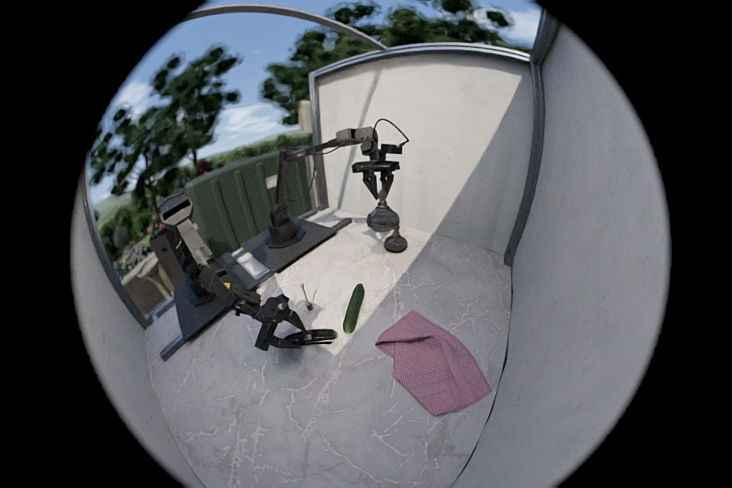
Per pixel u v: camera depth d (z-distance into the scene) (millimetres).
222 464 109
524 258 538
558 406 88
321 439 251
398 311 554
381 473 183
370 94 708
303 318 535
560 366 141
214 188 1472
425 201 876
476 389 323
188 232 310
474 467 139
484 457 146
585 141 138
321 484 149
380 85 657
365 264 748
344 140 501
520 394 207
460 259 753
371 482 163
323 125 946
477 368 370
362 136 499
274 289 636
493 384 324
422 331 486
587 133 122
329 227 944
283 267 741
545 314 271
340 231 980
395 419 295
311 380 375
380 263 751
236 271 665
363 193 1063
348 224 1036
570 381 98
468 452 193
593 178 139
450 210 826
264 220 2219
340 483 157
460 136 625
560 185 298
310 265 751
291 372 388
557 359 157
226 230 1758
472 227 801
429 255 784
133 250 1269
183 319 428
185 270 464
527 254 516
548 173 381
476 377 350
